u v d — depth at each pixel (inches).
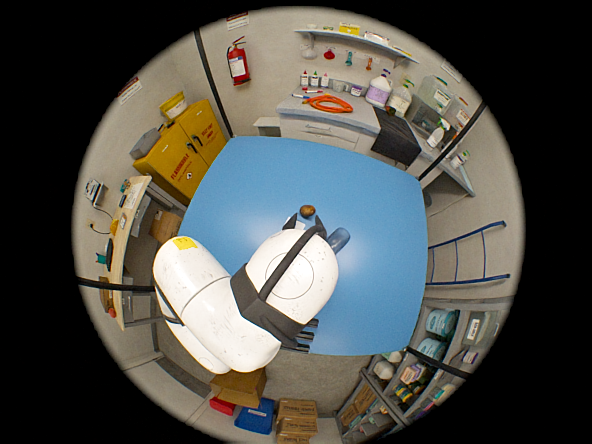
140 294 28.99
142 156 20.13
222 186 23.63
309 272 3.63
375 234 21.04
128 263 25.89
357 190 23.38
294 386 31.93
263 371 32.67
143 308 30.14
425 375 13.26
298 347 15.01
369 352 15.08
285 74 26.15
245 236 20.87
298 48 15.25
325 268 3.86
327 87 27.39
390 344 15.19
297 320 3.31
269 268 3.62
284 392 30.39
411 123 23.78
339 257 20.03
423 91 13.04
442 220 37.57
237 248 20.32
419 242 20.58
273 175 24.13
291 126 28.77
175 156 30.47
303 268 3.63
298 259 3.72
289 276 3.50
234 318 3.09
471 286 16.33
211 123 39.38
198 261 4.26
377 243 20.61
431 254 41.56
